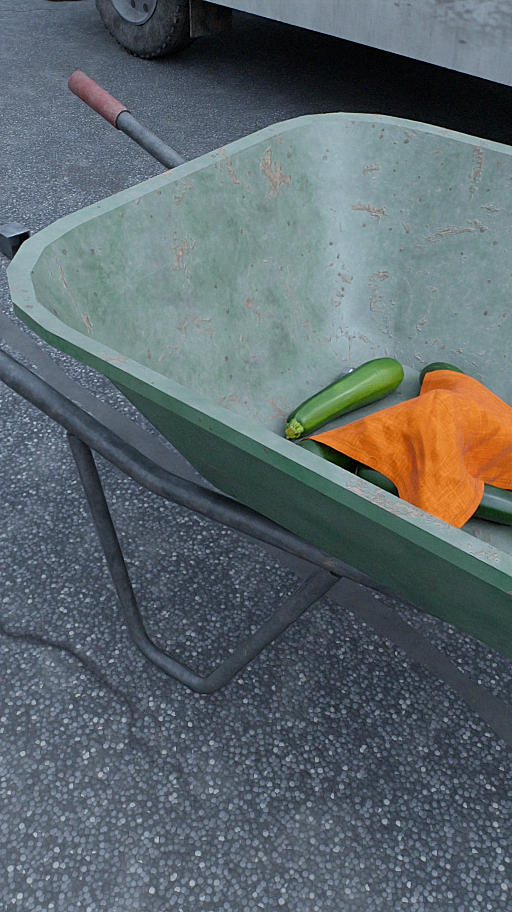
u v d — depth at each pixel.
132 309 0.767
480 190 0.916
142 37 3.206
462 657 1.077
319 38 3.671
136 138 1.182
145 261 0.777
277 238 0.926
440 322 0.972
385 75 3.232
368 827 0.897
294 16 2.496
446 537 0.428
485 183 0.911
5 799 0.908
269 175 0.909
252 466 0.601
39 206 2.147
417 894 0.843
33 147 2.484
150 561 1.191
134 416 1.458
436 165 0.940
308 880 0.851
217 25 3.010
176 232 0.806
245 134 2.632
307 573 1.182
